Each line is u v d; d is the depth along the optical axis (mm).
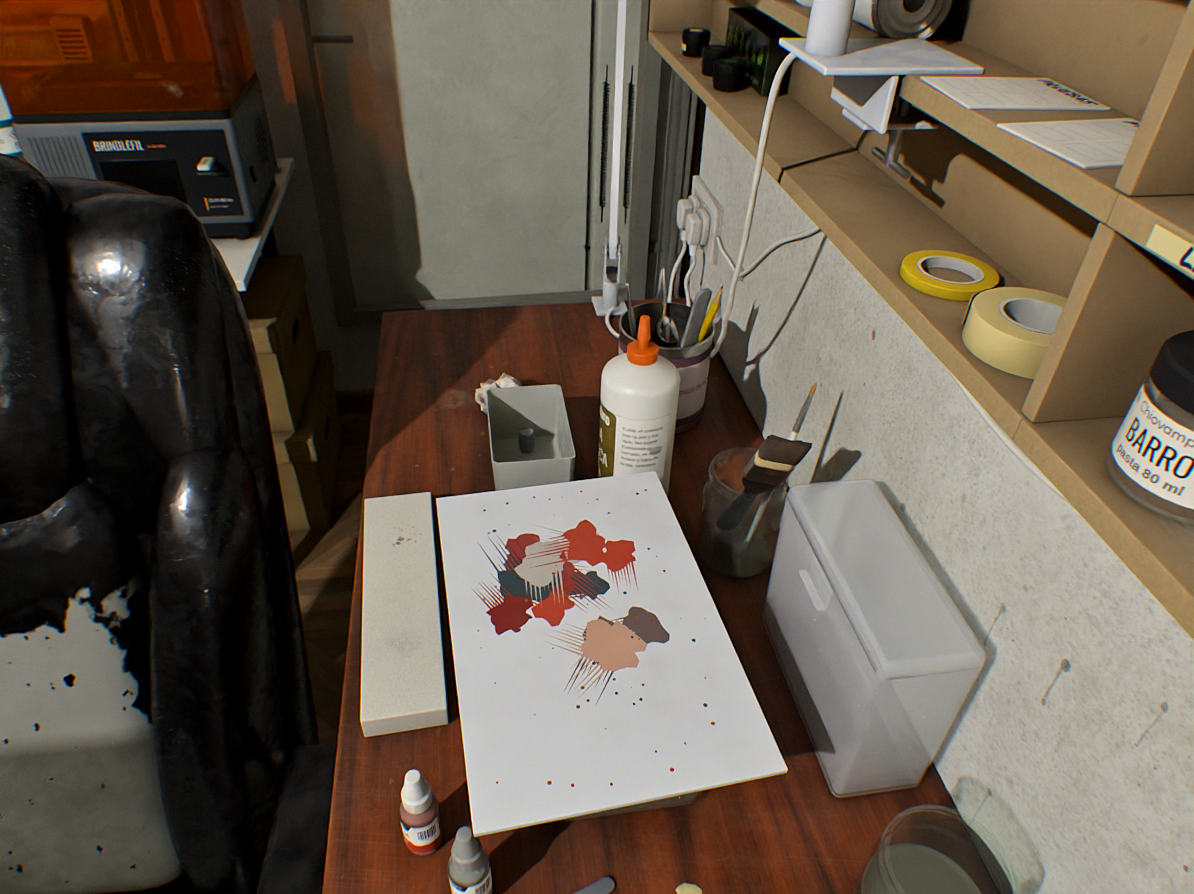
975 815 548
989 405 374
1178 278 314
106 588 697
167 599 678
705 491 830
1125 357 334
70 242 629
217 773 722
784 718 622
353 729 604
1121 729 413
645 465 747
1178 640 375
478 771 488
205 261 664
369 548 723
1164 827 390
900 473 617
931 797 574
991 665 520
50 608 688
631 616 587
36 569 676
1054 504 452
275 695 766
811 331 761
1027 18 437
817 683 648
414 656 632
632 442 730
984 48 475
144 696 735
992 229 480
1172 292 317
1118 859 421
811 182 576
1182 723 376
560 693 533
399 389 959
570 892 517
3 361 619
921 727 612
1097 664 427
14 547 669
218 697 700
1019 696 494
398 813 554
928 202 544
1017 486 482
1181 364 284
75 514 674
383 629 652
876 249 488
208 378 669
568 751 500
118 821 761
